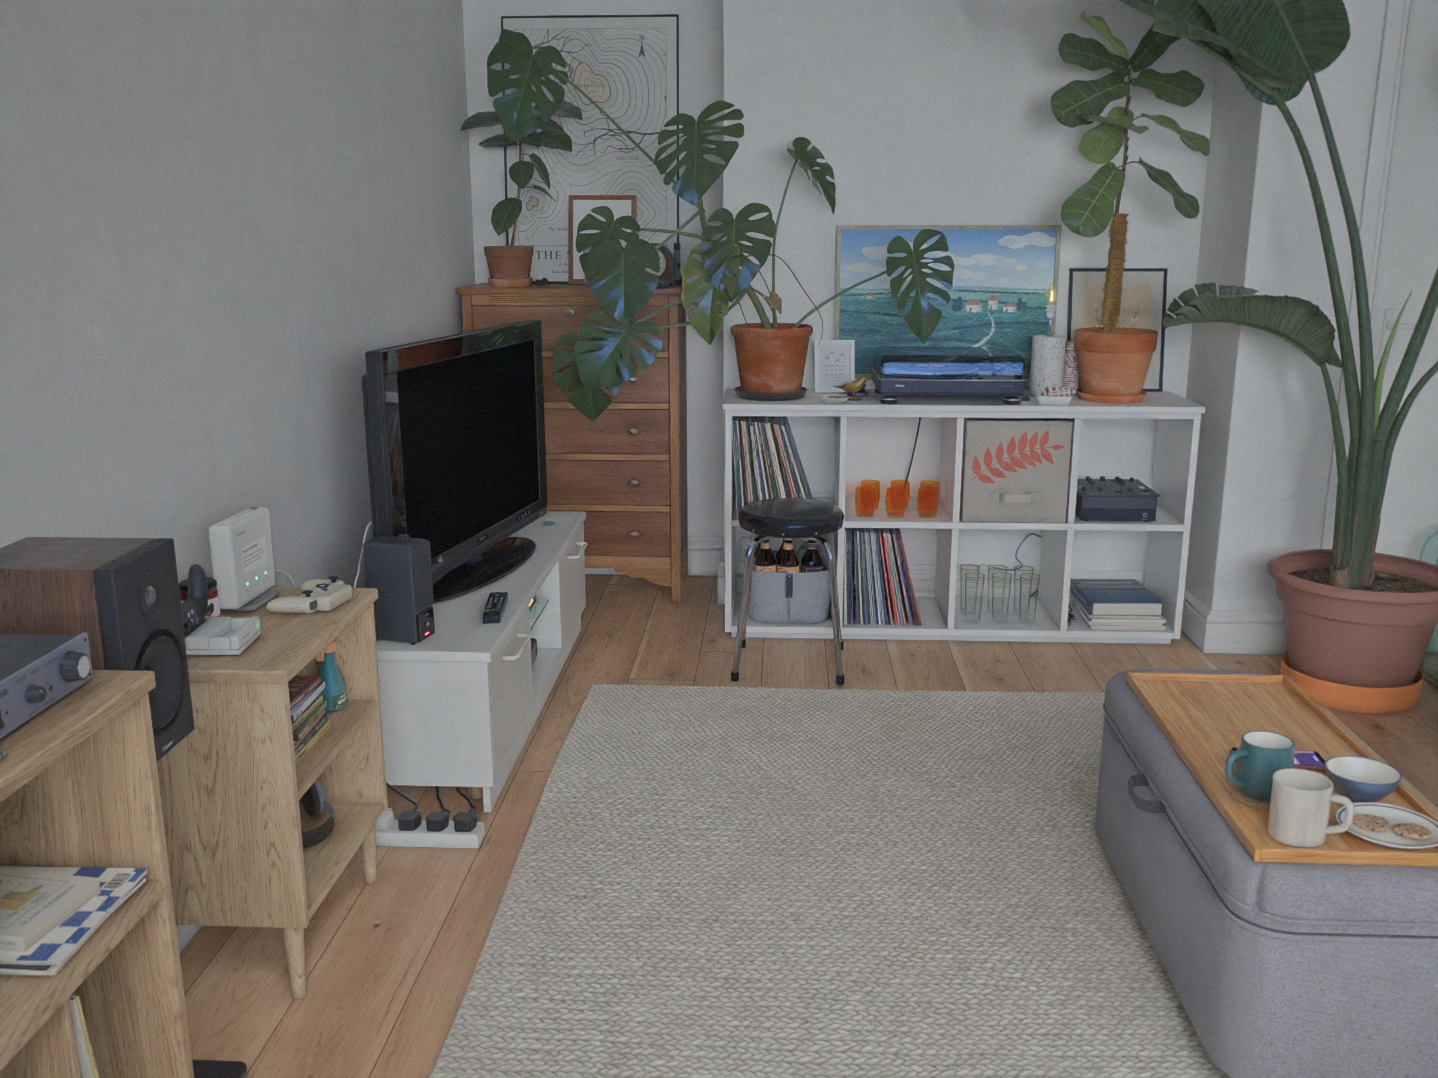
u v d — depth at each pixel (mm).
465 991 2287
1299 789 1880
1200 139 3871
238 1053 2117
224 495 2618
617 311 3948
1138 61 3840
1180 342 4284
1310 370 3842
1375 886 1837
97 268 2123
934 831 2864
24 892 1531
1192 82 3773
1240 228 3828
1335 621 3528
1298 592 3586
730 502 4082
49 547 1769
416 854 2780
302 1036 2161
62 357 2023
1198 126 4111
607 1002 2244
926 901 2568
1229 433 3903
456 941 2445
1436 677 3844
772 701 3640
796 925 2482
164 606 1795
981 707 3594
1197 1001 2058
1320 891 1839
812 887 2621
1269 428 3891
